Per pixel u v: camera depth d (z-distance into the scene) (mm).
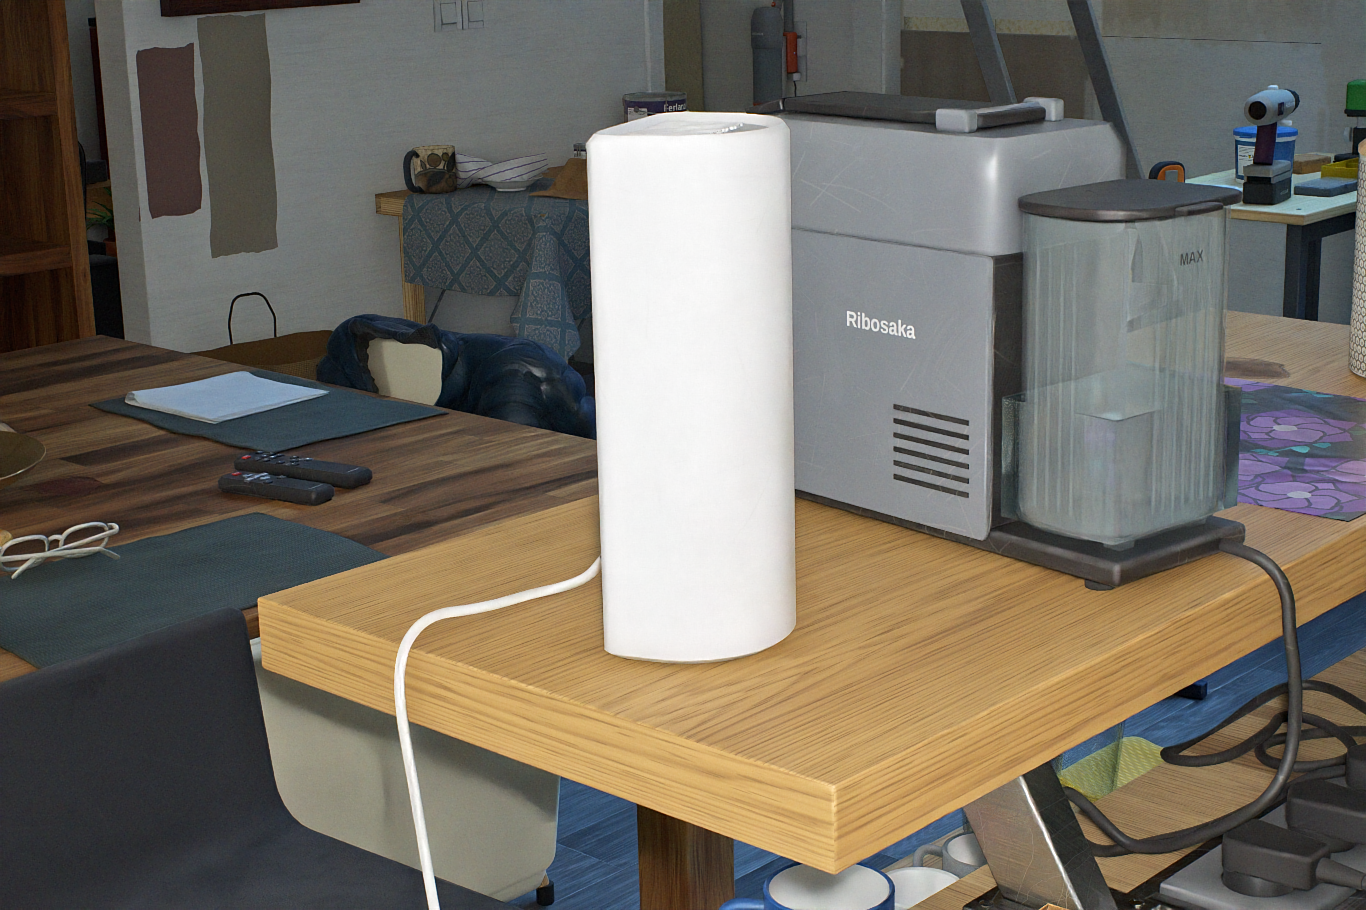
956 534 1194
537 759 1021
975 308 1149
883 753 927
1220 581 1139
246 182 4773
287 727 1950
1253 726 1420
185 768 1642
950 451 1182
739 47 6736
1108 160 1182
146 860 1608
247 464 2630
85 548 2268
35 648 2038
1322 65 5512
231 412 2919
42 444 2597
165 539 2367
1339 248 5580
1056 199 1120
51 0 4507
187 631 1648
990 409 1159
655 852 2706
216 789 1663
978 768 972
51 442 2816
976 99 6245
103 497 2553
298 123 4852
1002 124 1177
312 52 4850
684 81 6772
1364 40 5424
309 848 1655
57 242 4659
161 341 4675
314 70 4862
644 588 1022
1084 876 1156
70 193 4607
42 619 2122
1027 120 1189
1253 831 1179
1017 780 1156
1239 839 1170
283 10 4776
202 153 4679
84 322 4679
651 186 972
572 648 1064
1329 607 1209
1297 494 1289
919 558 1190
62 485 2607
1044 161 1149
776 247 1003
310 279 4941
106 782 1588
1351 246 5556
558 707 1003
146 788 1615
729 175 974
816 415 1259
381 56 4993
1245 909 1152
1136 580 1126
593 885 3251
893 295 1194
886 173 1181
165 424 2881
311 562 2280
